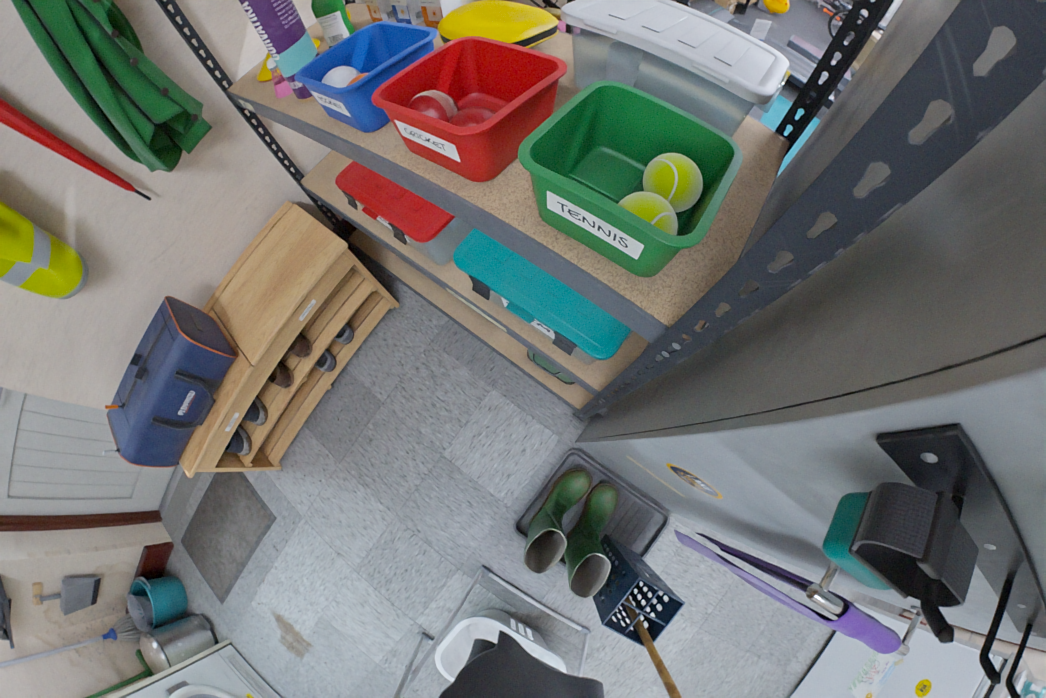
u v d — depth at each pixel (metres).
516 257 0.636
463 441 1.215
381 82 0.343
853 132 0.218
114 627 0.622
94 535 0.660
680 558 1.091
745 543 0.623
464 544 1.126
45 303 0.327
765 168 0.383
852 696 0.591
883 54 0.175
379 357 1.296
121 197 0.439
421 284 1.222
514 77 0.359
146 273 0.617
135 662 0.614
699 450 0.284
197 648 0.824
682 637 1.009
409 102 0.349
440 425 1.230
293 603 1.050
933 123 0.089
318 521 1.143
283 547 1.111
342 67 0.360
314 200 1.024
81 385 0.505
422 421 1.234
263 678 0.933
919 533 0.063
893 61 0.149
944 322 0.068
